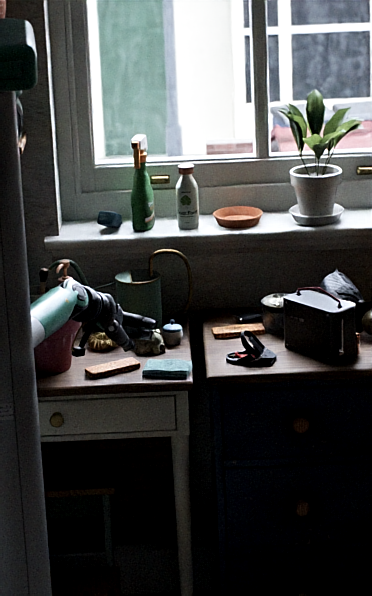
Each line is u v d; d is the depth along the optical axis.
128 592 4.384
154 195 4.212
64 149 4.172
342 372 3.720
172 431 3.775
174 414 3.763
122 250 4.101
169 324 3.944
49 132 4.026
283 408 3.758
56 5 4.062
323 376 3.721
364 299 4.169
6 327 3.040
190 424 4.265
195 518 4.346
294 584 3.895
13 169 2.975
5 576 3.194
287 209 4.229
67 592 3.909
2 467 3.122
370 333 3.880
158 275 4.050
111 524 4.094
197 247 4.102
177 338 3.932
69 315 3.510
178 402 3.754
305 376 3.720
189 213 4.097
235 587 3.894
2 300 3.023
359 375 3.722
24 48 2.892
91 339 3.947
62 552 4.349
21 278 3.037
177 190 4.093
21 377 3.082
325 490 3.822
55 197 4.076
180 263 4.132
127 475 4.265
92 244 4.072
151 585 4.379
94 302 3.584
